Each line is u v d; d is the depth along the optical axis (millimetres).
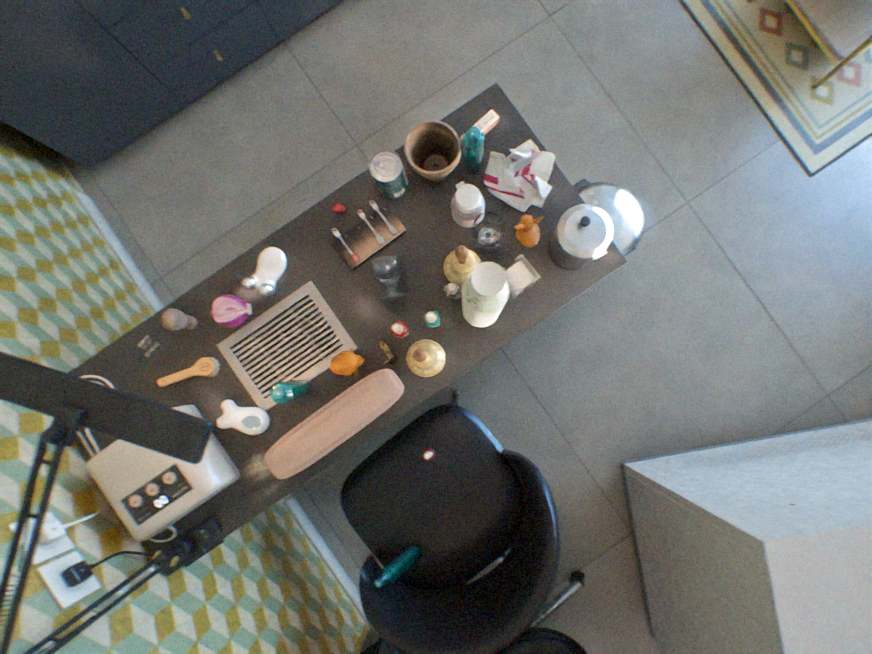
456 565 1331
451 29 1870
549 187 1070
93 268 1582
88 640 833
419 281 1072
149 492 951
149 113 1719
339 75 1866
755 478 1256
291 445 1001
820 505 1003
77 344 1282
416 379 1064
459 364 1065
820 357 1818
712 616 1150
